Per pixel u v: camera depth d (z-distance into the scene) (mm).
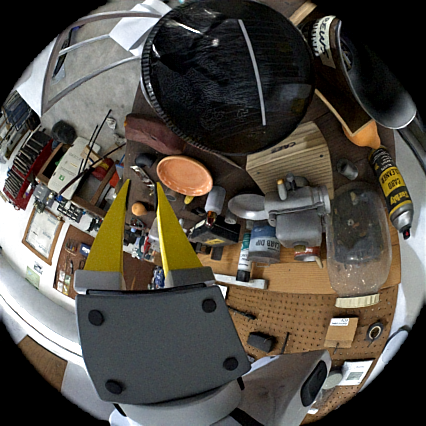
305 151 159
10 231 681
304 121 176
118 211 89
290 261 524
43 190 1154
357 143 115
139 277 2127
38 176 1025
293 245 179
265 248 487
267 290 550
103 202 2065
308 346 262
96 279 51
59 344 409
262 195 356
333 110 80
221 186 414
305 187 186
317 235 146
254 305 561
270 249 482
